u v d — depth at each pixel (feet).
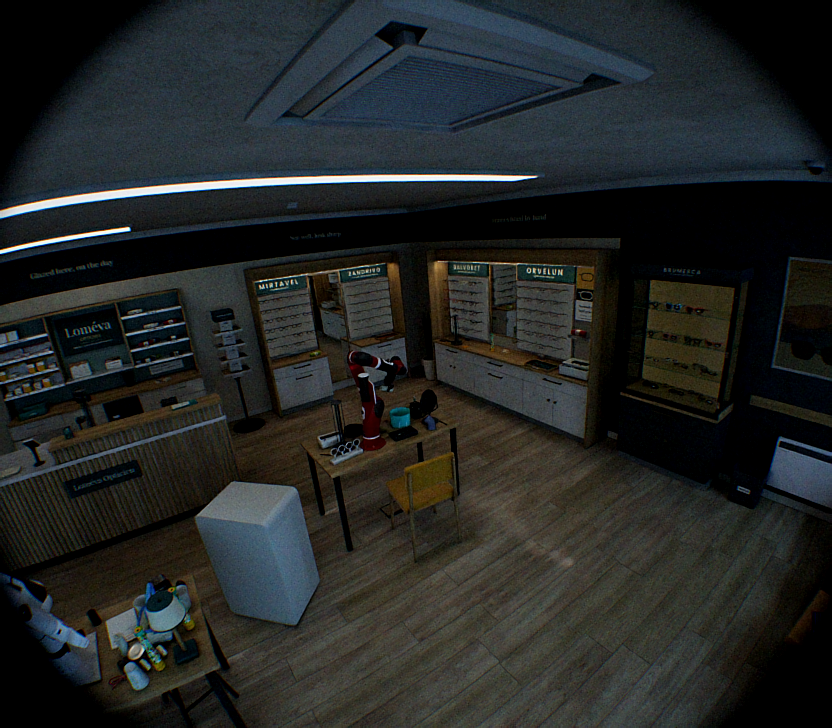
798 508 10.026
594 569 9.307
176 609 5.029
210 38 1.768
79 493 10.150
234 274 17.500
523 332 16.845
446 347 19.677
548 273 15.081
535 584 9.097
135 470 10.912
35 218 6.319
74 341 14.447
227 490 8.592
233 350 16.945
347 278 20.351
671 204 11.064
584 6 1.753
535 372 15.409
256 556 7.844
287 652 7.872
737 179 9.441
